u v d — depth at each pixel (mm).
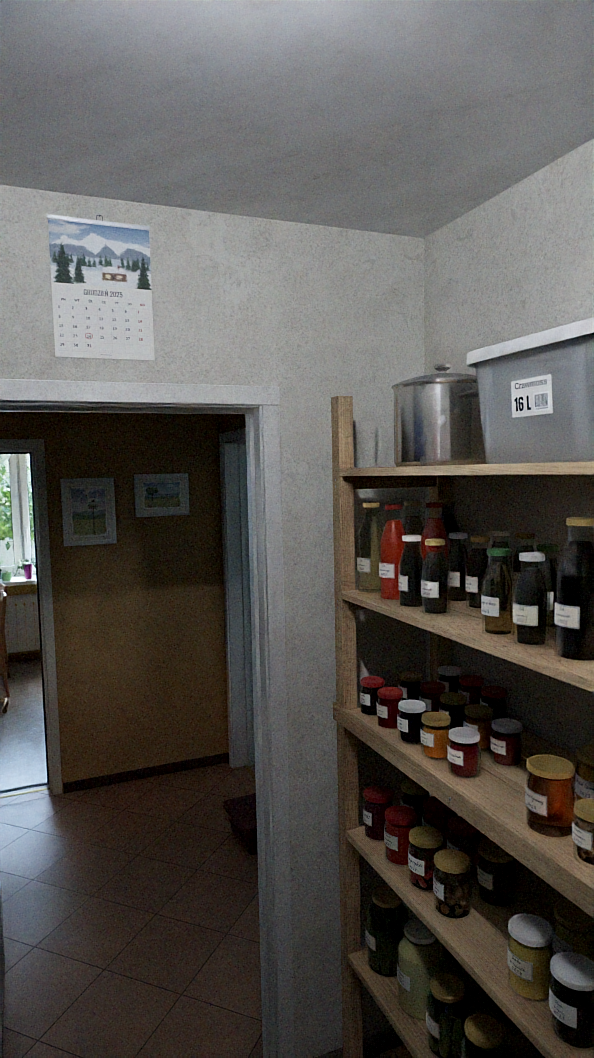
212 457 4118
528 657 1158
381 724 1716
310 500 1927
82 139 1372
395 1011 1709
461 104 1273
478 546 1839
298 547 1923
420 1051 1592
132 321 1705
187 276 1752
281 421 1877
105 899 2936
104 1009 2339
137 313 1708
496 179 1607
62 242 1632
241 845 3329
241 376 1825
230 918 2791
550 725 1623
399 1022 1675
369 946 1838
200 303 1769
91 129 1333
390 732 1691
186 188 1616
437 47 1100
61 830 3512
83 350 1666
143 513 3967
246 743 4217
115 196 1654
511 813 1287
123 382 1700
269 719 1928
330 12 1010
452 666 1933
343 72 1161
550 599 1335
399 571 1656
